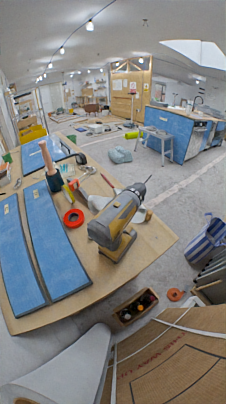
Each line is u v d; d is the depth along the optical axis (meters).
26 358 0.158
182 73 3.615
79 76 6.369
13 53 0.848
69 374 0.100
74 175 0.713
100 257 0.409
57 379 0.072
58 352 0.314
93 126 3.268
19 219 0.492
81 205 0.563
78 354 0.203
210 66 1.672
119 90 3.762
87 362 0.174
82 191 0.558
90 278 0.357
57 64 2.497
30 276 0.337
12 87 2.264
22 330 0.218
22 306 0.265
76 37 1.023
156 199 1.626
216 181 1.892
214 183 1.853
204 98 3.578
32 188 0.628
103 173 0.716
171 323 0.461
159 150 2.451
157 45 1.359
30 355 0.184
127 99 3.739
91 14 0.435
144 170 2.057
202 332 0.223
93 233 0.253
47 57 1.671
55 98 6.733
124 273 0.372
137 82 3.003
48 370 0.093
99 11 0.366
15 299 0.275
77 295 0.324
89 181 0.672
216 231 1.033
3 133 1.509
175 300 0.832
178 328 0.363
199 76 3.204
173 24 0.509
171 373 0.123
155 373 0.152
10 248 0.397
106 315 0.803
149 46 1.482
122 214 0.270
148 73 2.528
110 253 0.367
